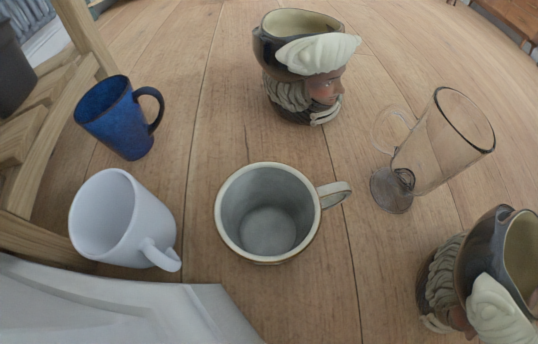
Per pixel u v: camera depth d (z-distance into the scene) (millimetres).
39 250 127
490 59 560
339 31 183
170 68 394
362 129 308
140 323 75
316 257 226
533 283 82
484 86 417
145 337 71
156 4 683
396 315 190
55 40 546
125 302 88
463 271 111
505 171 275
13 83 120
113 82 228
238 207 205
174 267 155
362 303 200
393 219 243
